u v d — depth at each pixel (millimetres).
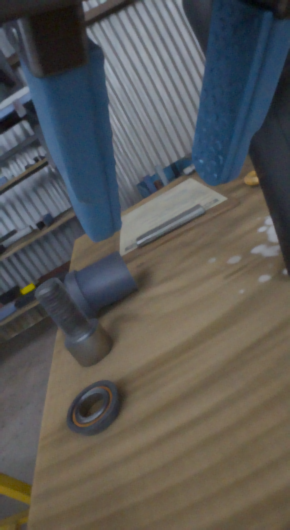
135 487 120
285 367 133
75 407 174
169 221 360
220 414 131
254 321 169
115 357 208
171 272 274
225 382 144
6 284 2642
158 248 342
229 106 83
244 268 219
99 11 1982
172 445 129
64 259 2636
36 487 144
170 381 163
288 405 117
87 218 85
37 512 130
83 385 199
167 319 215
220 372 151
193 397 146
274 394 125
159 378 169
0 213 2433
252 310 177
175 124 2431
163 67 2261
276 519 85
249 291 194
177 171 2295
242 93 76
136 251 360
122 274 255
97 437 155
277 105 133
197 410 139
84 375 208
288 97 130
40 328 2625
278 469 99
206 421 131
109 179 76
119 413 162
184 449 125
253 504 93
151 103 2339
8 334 2793
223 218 319
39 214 2492
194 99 2386
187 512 101
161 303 237
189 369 164
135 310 249
